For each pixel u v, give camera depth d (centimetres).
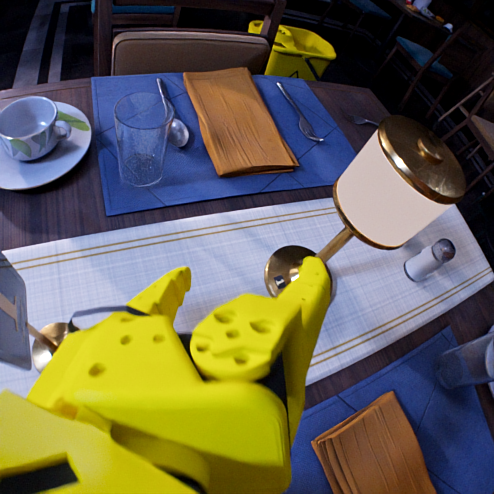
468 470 33.6
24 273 30.5
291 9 294.3
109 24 50.9
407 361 39.6
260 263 40.5
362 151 23.3
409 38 312.6
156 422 5.5
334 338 38.4
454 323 46.0
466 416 37.9
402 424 33.2
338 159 55.5
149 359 6.3
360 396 35.4
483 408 39.7
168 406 5.3
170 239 38.2
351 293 42.5
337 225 47.7
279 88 61.6
